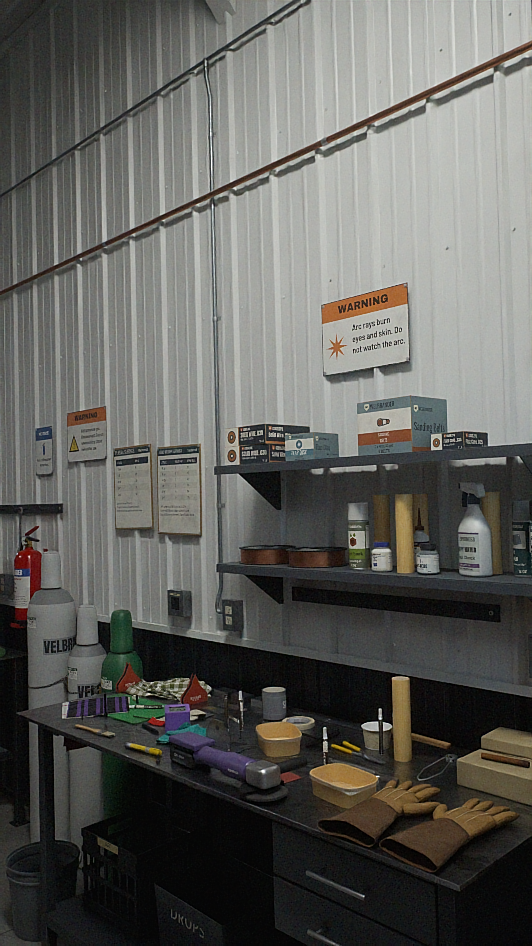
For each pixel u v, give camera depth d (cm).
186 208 316.8
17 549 425.7
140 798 327.0
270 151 283.7
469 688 226.0
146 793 341.3
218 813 306.4
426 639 236.5
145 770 341.8
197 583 316.2
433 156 234.0
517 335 215.7
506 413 215.9
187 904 234.7
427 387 236.9
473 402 225.5
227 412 303.2
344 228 260.7
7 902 316.2
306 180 273.3
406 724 213.3
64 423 393.0
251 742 233.2
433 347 233.2
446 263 232.2
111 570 360.6
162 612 333.2
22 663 424.2
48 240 404.8
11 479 434.1
